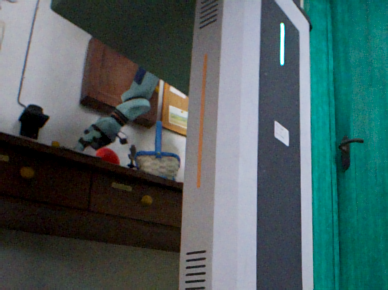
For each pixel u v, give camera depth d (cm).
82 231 122.4
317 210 148.1
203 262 53.7
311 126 152.0
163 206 123.8
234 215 54.9
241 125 57.7
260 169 61.1
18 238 119.4
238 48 59.4
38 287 122.7
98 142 121.1
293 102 73.4
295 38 76.7
